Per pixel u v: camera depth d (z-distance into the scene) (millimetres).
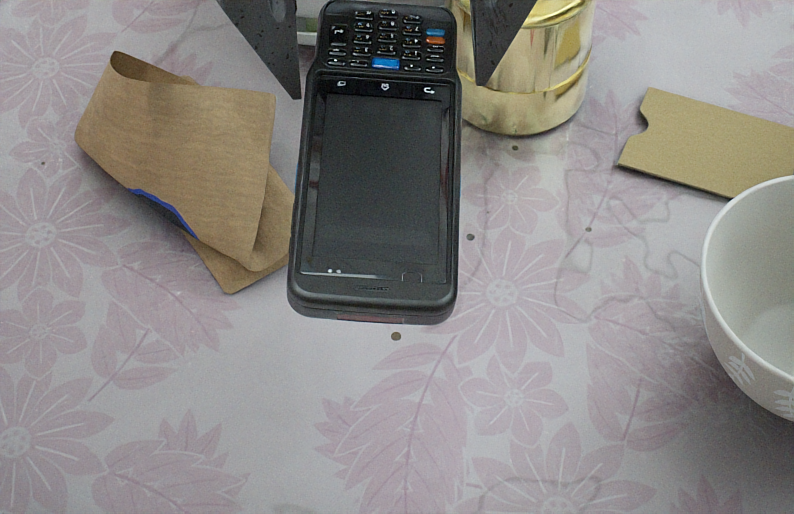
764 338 722
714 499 677
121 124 766
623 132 825
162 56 867
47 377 723
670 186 799
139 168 769
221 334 739
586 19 779
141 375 724
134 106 758
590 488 682
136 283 760
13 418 708
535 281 759
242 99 758
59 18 889
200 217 760
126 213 790
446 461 691
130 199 796
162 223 785
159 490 683
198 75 857
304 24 874
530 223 784
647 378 720
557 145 819
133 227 784
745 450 694
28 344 736
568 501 677
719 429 701
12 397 716
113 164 782
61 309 749
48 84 853
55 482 686
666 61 861
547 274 762
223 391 717
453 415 707
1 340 738
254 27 665
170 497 680
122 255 772
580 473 687
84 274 764
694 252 770
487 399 713
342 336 737
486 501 678
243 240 751
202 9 893
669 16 886
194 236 767
